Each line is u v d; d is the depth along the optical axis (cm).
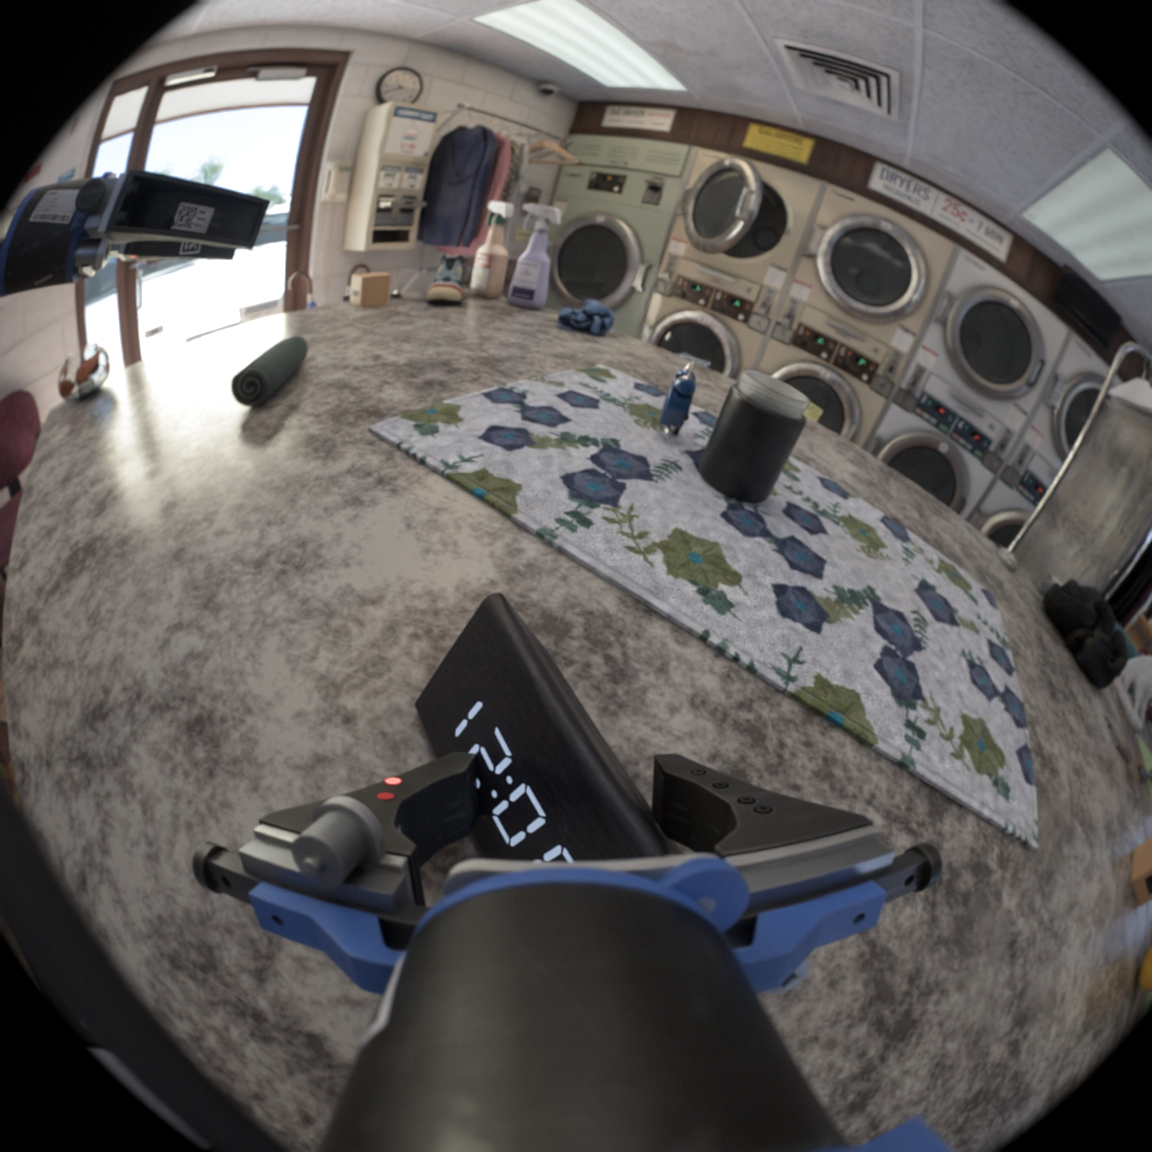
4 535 37.2
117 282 63.2
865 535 44.0
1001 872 16.2
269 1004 6.8
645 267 232.9
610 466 39.1
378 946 5.0
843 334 196.1
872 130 100.4
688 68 105.7
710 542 34.1
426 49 87.0
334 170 111.9
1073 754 26.0
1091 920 10.3
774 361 228.1
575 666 23.0
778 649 27.1
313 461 30.3
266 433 31.8
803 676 25.8
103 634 13.8
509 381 50.9
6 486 44.6
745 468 38.0
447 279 79.9
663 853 10.6
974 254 126.9
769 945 5.5
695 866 5.8
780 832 8.7
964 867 16.8
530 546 29.1
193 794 11.6
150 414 29.9
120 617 15.1
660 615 27.4
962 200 111.9
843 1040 9.4
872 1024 9.8
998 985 9.5
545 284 87.6
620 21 70.6
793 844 8.1
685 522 35.3
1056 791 22.0
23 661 8.6
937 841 18.3
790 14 40.0
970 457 185.3
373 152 113.0
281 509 25.5
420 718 17.8
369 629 21.1
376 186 125.0
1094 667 37.9
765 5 39.4
